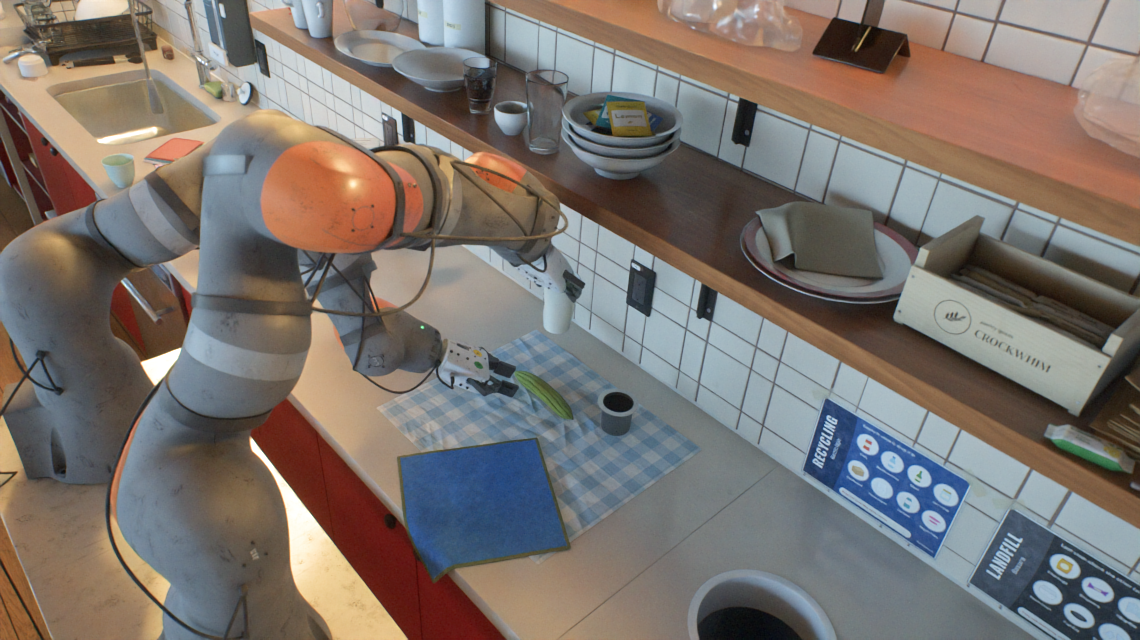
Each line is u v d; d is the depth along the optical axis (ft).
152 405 3.169
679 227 4.159
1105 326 3.325
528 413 5.640
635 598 4.483
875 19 3.475
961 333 3.328
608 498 5.052
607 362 6.149
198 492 3.070
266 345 2.988
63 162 9.260
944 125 2.942
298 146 2.822
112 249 4.471
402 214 3.049
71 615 4.209
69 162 8.574
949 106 3.101
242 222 2.969
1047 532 4.153
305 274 4.752
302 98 8.830
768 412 5.313
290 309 3.029
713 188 4.540
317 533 4.697
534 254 4.085
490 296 6.781
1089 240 3.518
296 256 3.224
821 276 3.754
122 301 9.738
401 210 3.034
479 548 4.690
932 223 4.011
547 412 5.660
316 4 6.104
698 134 4.903
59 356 4.400
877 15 3.473
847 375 4.730
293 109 9.106
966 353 3.343
